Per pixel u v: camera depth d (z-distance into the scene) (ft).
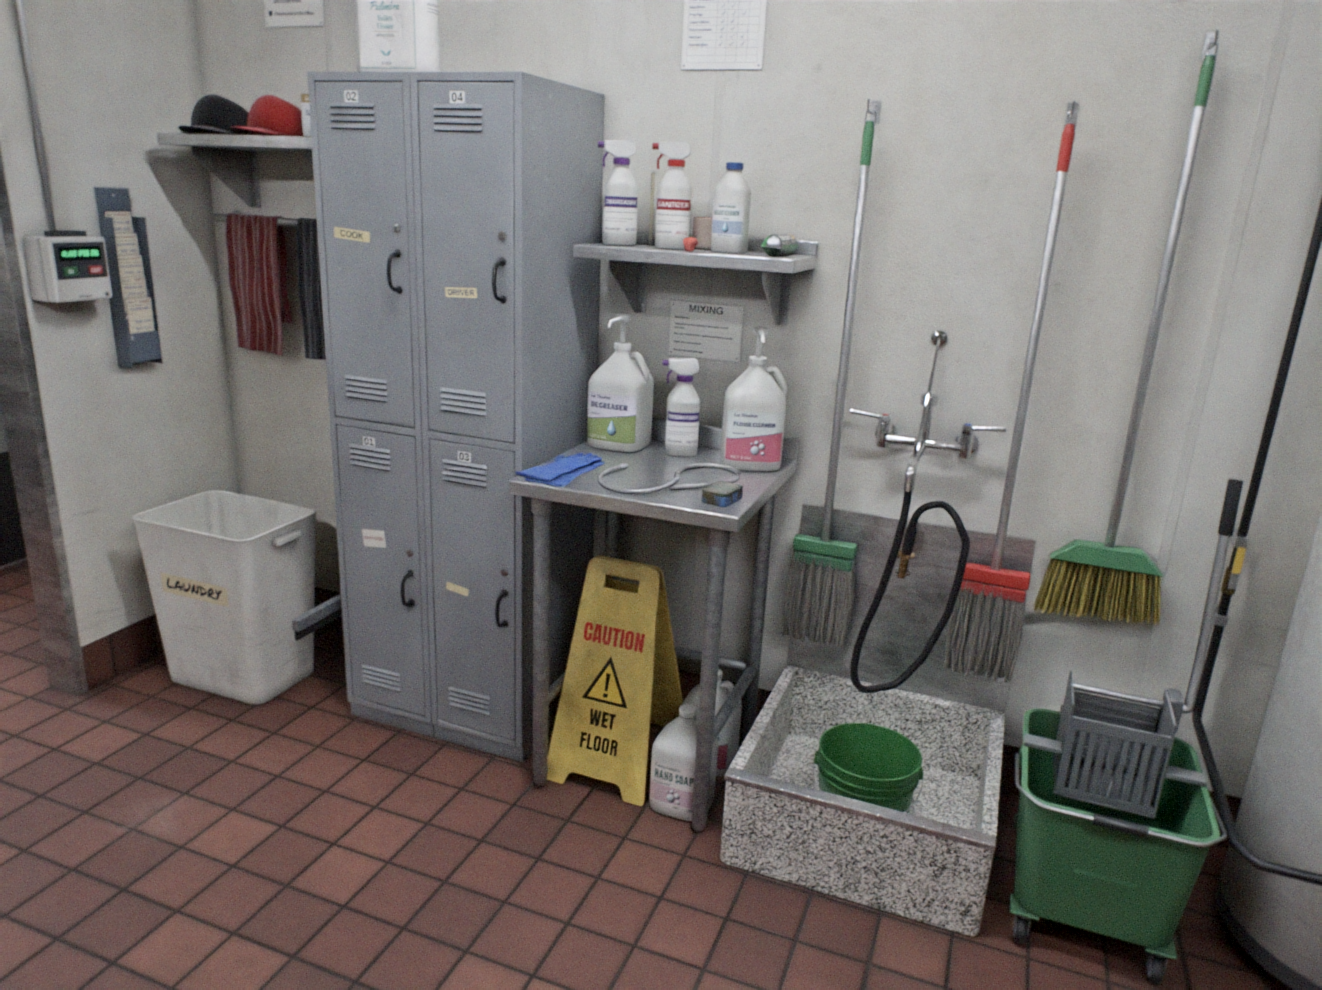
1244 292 6.845
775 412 7.767
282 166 9.618
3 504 12.090
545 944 6.611
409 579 8.562
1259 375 6.952
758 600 8.638
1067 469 7.623
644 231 8.347
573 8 8.082
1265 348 6.892
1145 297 7.087
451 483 8.097
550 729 9.173
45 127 8.285
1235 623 7.474
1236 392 7.036
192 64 9.584
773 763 8.574
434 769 8.534
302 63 9.205
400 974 6.303
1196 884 7.513
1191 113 6.670
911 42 7.200
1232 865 6.863
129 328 9.190
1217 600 7.476
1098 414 7.427
